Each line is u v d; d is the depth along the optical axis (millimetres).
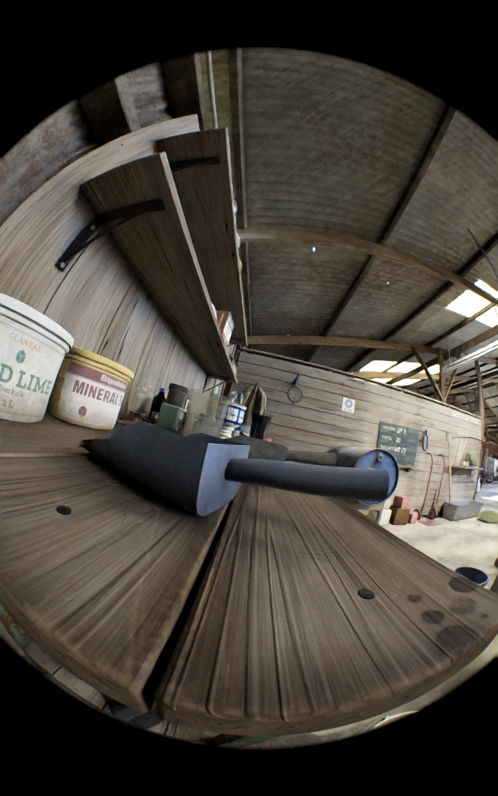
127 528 79
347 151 535
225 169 371
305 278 1885
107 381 297
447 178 396
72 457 134
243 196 928
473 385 6287
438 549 1201
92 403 276
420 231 998
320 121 358
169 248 402
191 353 1180
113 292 449
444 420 2686
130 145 175
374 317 2502
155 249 405
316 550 105
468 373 4725
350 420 2691
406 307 2173
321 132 439
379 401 2747
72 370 250
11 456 70
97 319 426
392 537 125
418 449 2597
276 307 2432
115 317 496
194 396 1413
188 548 83
